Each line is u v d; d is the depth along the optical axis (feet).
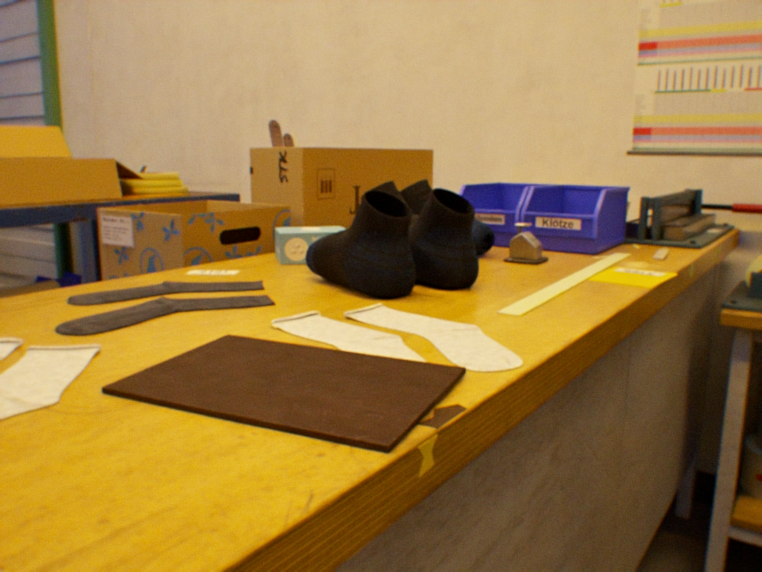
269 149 4.911
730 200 6.019
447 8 7.346
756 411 6.160
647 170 6.400
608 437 3.376
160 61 10.265
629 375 3.592
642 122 6.355
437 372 1.829
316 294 2.979
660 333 4.147
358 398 1.644
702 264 4.317
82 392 1.735
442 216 3.022
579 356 2.332
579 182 6.804
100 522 1.118
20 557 1.014
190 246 4.018
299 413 1.554
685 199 5.575
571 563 3.096
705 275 5.386
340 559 1.253
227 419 1.560
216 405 1.601
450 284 3.055
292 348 2.046
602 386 3.164
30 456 1.360
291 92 8.831
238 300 2.795
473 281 3.103
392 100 7.946
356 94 8.233
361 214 2.864
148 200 5.857
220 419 1.567
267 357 1.961
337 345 2.161
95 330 2.318
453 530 1.984
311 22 8.461
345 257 2.960
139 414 1.592
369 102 8.140
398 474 1.394
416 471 1.457
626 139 6.468
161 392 1.684
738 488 5.777
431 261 3.069
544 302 2.821
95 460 1.348
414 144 7.865
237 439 1.458
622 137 6.487
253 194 5.078
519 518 2.440
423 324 2.426
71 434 1.472
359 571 1.581
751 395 5.868
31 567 0.990
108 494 1.213
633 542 4.248
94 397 1.700
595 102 6.584
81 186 5.463
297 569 1.148
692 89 6.055
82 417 1.569
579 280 3.301
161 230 4.069
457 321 2.508
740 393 4.901
